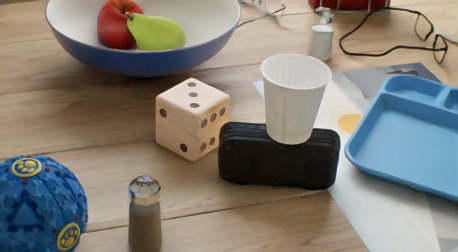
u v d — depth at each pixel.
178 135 0.921
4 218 0.689
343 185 0.908
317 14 1.135
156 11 1.202
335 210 0.867
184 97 0.921
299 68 0.868
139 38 1.083
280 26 1.276
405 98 1.054
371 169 0.903
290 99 0.811
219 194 0.881
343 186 0.906
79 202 0.729
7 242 0.694
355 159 0.951
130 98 1.050
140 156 0.935
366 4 1.347
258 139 0.865
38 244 0.697
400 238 0.830
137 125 0.993
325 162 0.871
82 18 1.151
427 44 1.257
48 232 0.697
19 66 1.110
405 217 0.862
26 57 1.134
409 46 1.147
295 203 0.874
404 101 1.054
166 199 0.867
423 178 0.925
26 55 1.140
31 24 1.232
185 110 0.898
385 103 1.064
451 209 0.878
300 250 0.806
